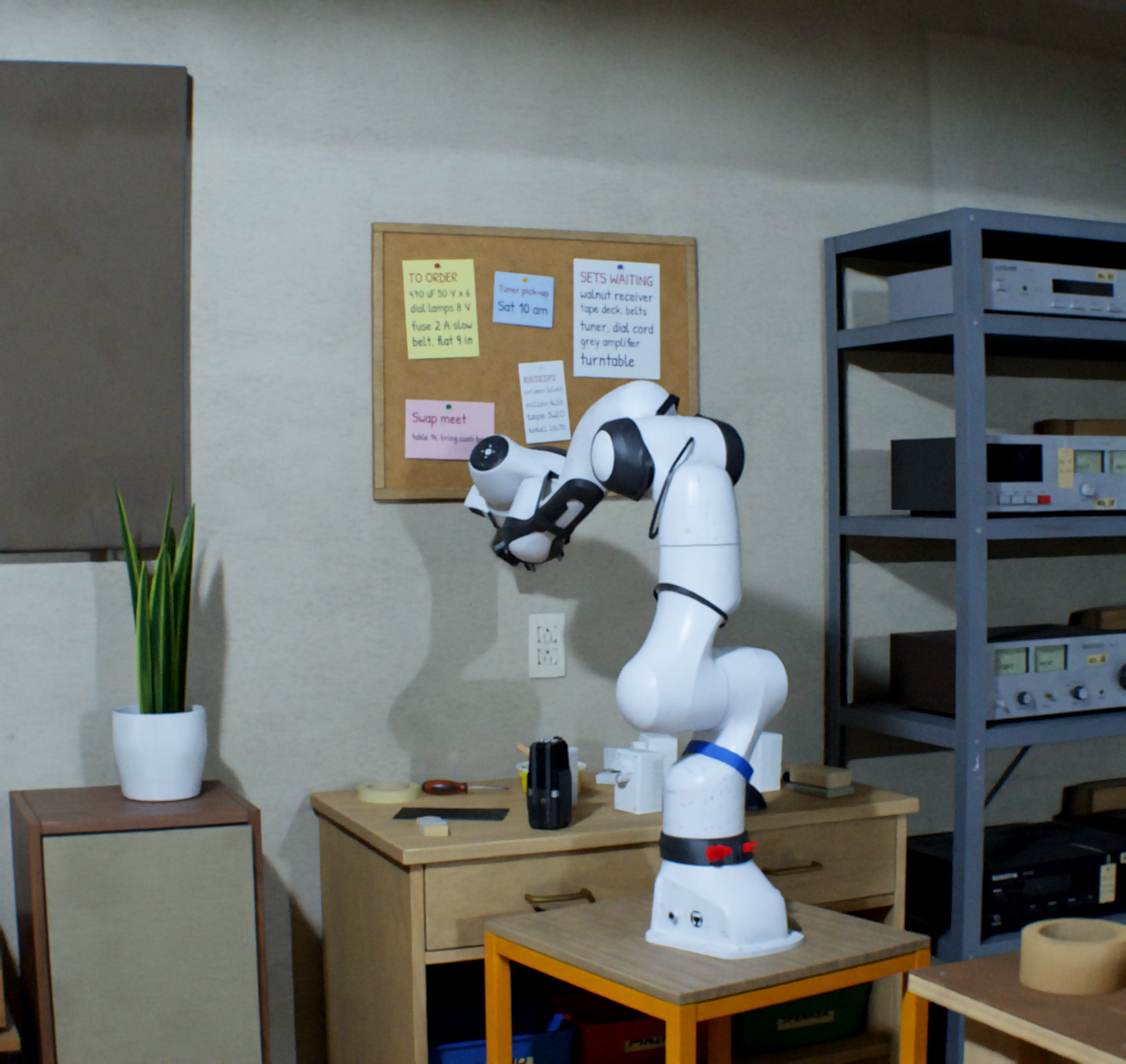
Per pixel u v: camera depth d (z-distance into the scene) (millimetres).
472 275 3079
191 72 2889
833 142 3372
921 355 3458
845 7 3380
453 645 3094
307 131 2971
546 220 3144
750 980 2144
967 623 2950
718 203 3277
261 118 2939
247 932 2574
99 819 2506
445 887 2544
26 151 2742
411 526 3060
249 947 2575
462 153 3080
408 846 2526
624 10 3195
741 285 3298
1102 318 3142
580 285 3156
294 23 2956
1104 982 1564
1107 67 3643
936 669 3145
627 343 3193
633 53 3204
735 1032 2824
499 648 3127
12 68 2727
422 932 2534
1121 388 3663
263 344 2951
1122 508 3134
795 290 3344
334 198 2992
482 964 3099
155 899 2520
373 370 3013
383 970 2664
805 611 3366
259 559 2957
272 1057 2979
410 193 3045
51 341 2768
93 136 2784
